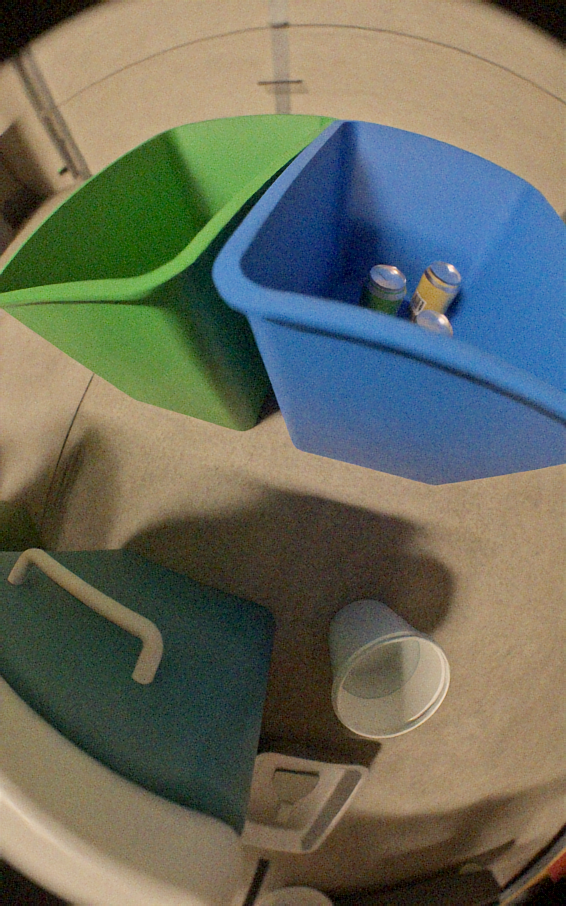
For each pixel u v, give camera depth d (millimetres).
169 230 338
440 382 118
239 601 323
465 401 126
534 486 367
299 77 381
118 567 270
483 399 117
